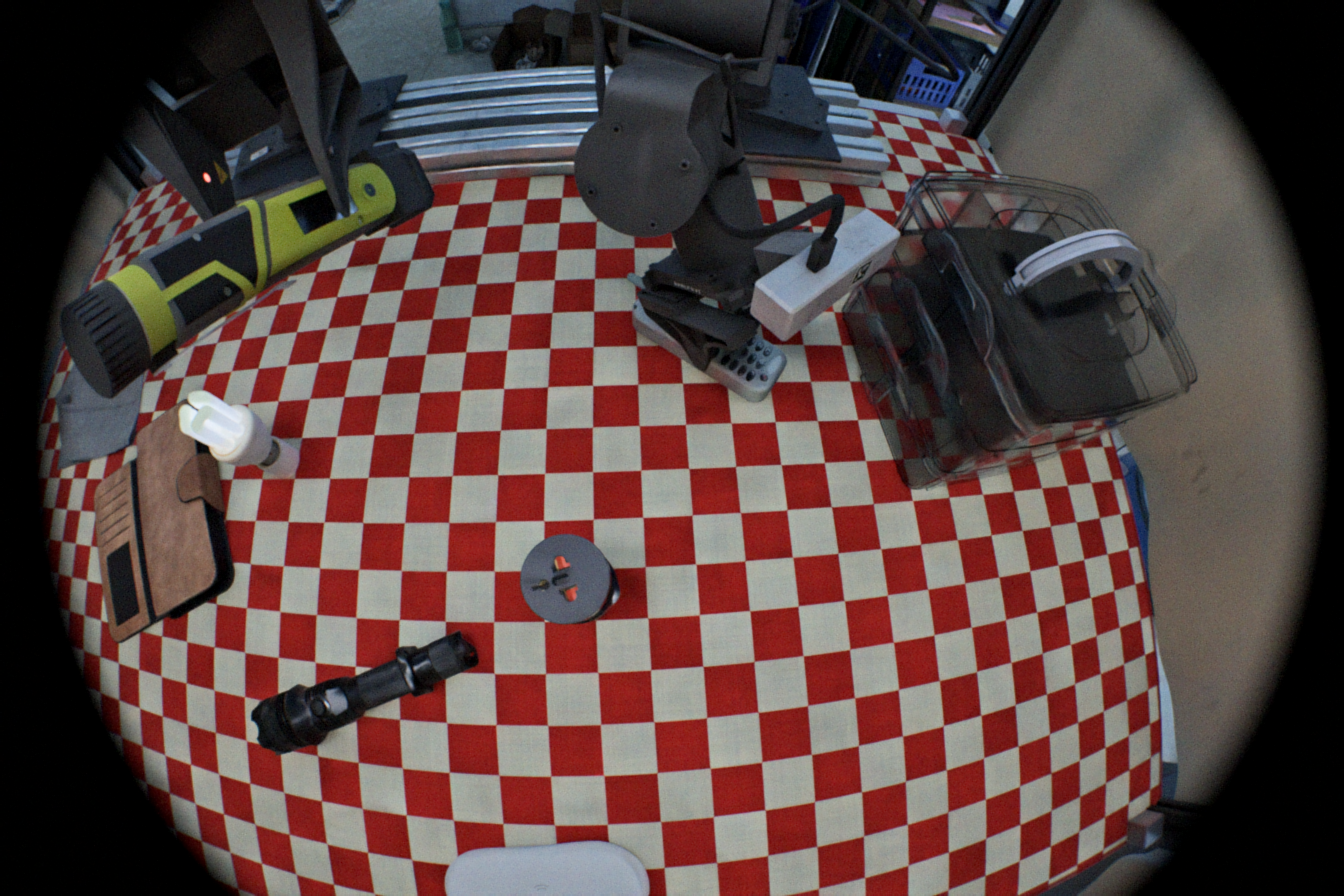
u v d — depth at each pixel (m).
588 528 0.350
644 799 0.286
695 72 0.179
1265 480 0.253
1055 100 0.430
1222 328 0.285
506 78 0.482
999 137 0.555
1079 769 0.302
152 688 0.257
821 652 0.331
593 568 0.256
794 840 0.281
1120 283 0.280
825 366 0.414
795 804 0.291
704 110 0.194
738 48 0.198
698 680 0.319
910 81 1.558
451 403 0.375
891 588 0.351
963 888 0.265
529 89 0.480
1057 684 0.329
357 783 0.266
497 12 1.730
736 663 0.325
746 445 0.382
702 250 0.277
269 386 0.365
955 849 0.279
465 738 0.290
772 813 0.288
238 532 0.318
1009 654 0.337
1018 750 0.309
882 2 1.340
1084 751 0.307
